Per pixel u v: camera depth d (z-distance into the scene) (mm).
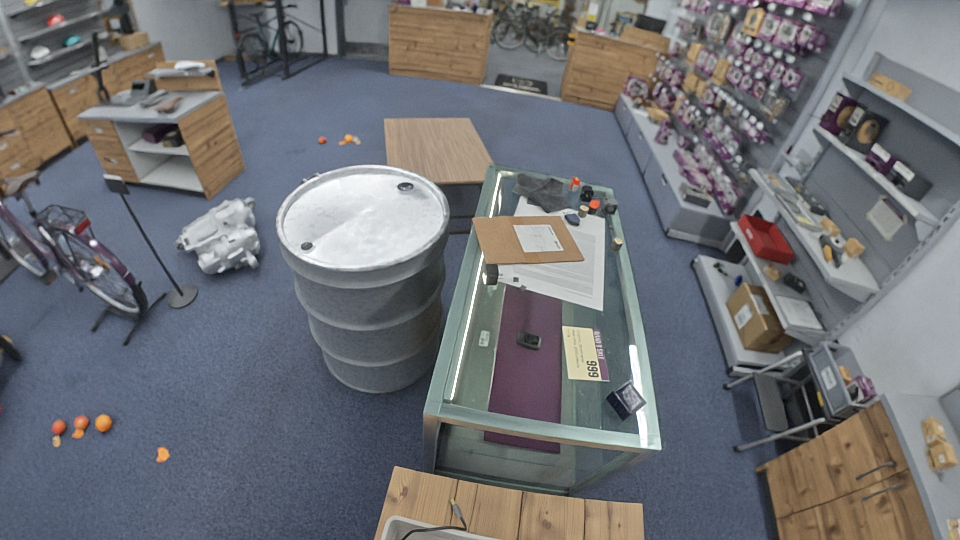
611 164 3657
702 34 3346
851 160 1512
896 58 1169
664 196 2945
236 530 1138
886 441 838
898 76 1155
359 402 1622
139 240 2180
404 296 1243
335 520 1242
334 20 5246
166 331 1718
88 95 3031
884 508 753
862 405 1112
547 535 676
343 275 1083
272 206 2585
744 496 1393
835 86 1640
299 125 3620
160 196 2562
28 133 2429
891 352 1167
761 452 1557
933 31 922
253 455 1367
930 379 937
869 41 1333
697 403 1764
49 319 1599
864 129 1322
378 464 1431
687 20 3448
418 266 1184
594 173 3454
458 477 1031
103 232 2192
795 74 1766
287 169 2970
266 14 5208
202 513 1151
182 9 4293
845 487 943
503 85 5171
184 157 2826
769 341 1796
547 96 5041
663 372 1897
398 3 4382
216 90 2379
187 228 1988
